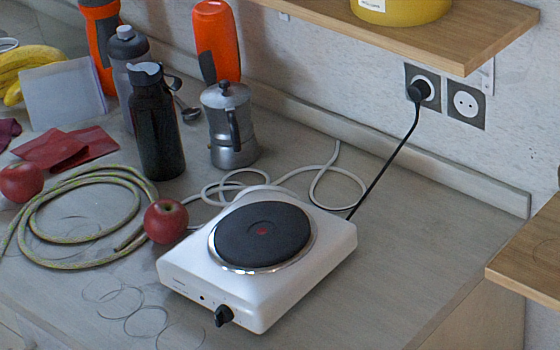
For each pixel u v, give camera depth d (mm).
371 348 1311
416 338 1339
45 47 1811
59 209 1546
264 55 1774
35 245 1470
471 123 1549
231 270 1343
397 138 1670
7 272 1416
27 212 1512
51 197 1563
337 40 1639
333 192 1608
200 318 1349
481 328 1537
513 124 1497
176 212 1462
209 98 1597
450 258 1475
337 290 1406
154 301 1375
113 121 1771
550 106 1436
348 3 1356
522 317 1687
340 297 1394
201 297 1330
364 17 1309
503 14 1342
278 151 1706
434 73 1543
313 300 1387
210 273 1339
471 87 1511
